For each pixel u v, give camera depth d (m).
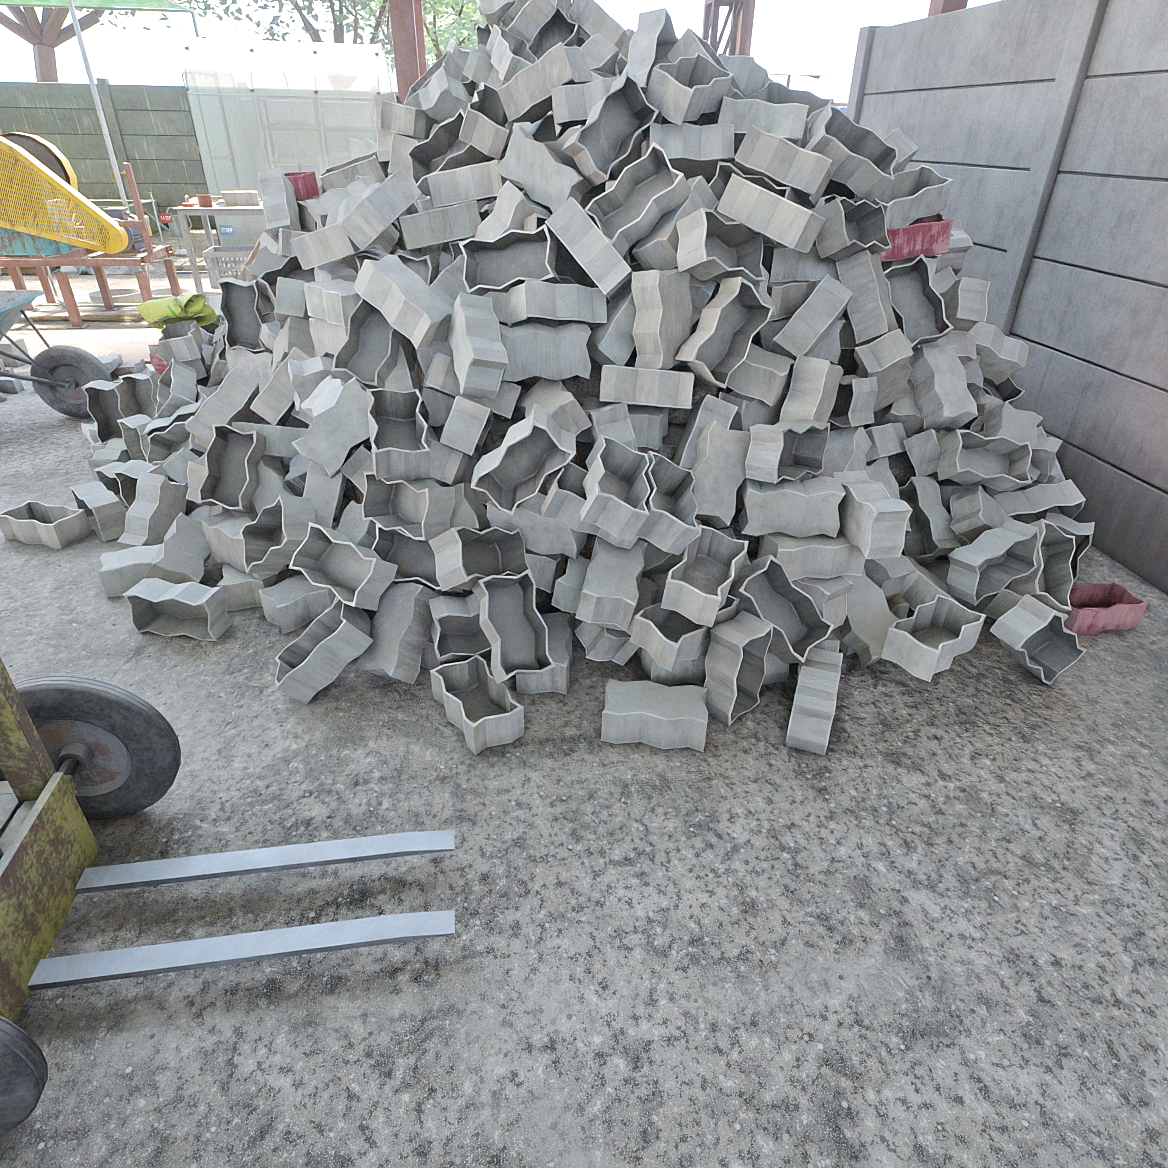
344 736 1.986
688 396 2.199
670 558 2.169
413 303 2.176
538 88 2.402
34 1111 1.224
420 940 1.492
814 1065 1.304
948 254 2.860
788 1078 1.285
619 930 1.518
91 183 10.804
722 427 2.123
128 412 3.443
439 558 1.990
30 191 5.384
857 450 2.382
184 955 1.384
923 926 1.536
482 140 2.490
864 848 1.702
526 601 2.068
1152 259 2.640
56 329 5.772
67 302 5.722
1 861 1.305
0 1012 1.260
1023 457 2.498
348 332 2.243
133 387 3.581
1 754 1.415
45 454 3.620
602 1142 1.200
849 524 2.116
